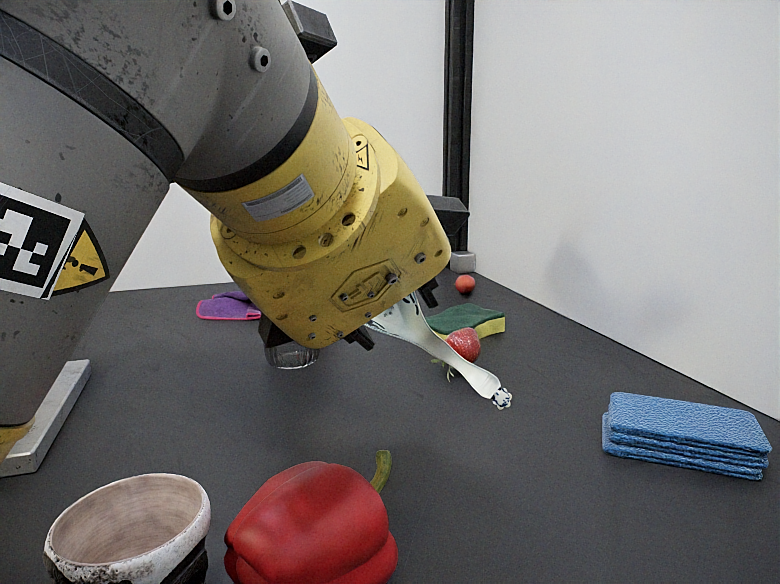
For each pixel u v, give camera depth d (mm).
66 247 119
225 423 509
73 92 115
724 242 536
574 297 772
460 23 985
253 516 279
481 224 1030
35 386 126
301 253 234
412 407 533
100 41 116
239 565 276
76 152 116
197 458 454
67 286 122
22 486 424
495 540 356
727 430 439
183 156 146
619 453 444
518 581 324
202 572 297
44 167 112
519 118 871
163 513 322
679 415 463
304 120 178
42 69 112
